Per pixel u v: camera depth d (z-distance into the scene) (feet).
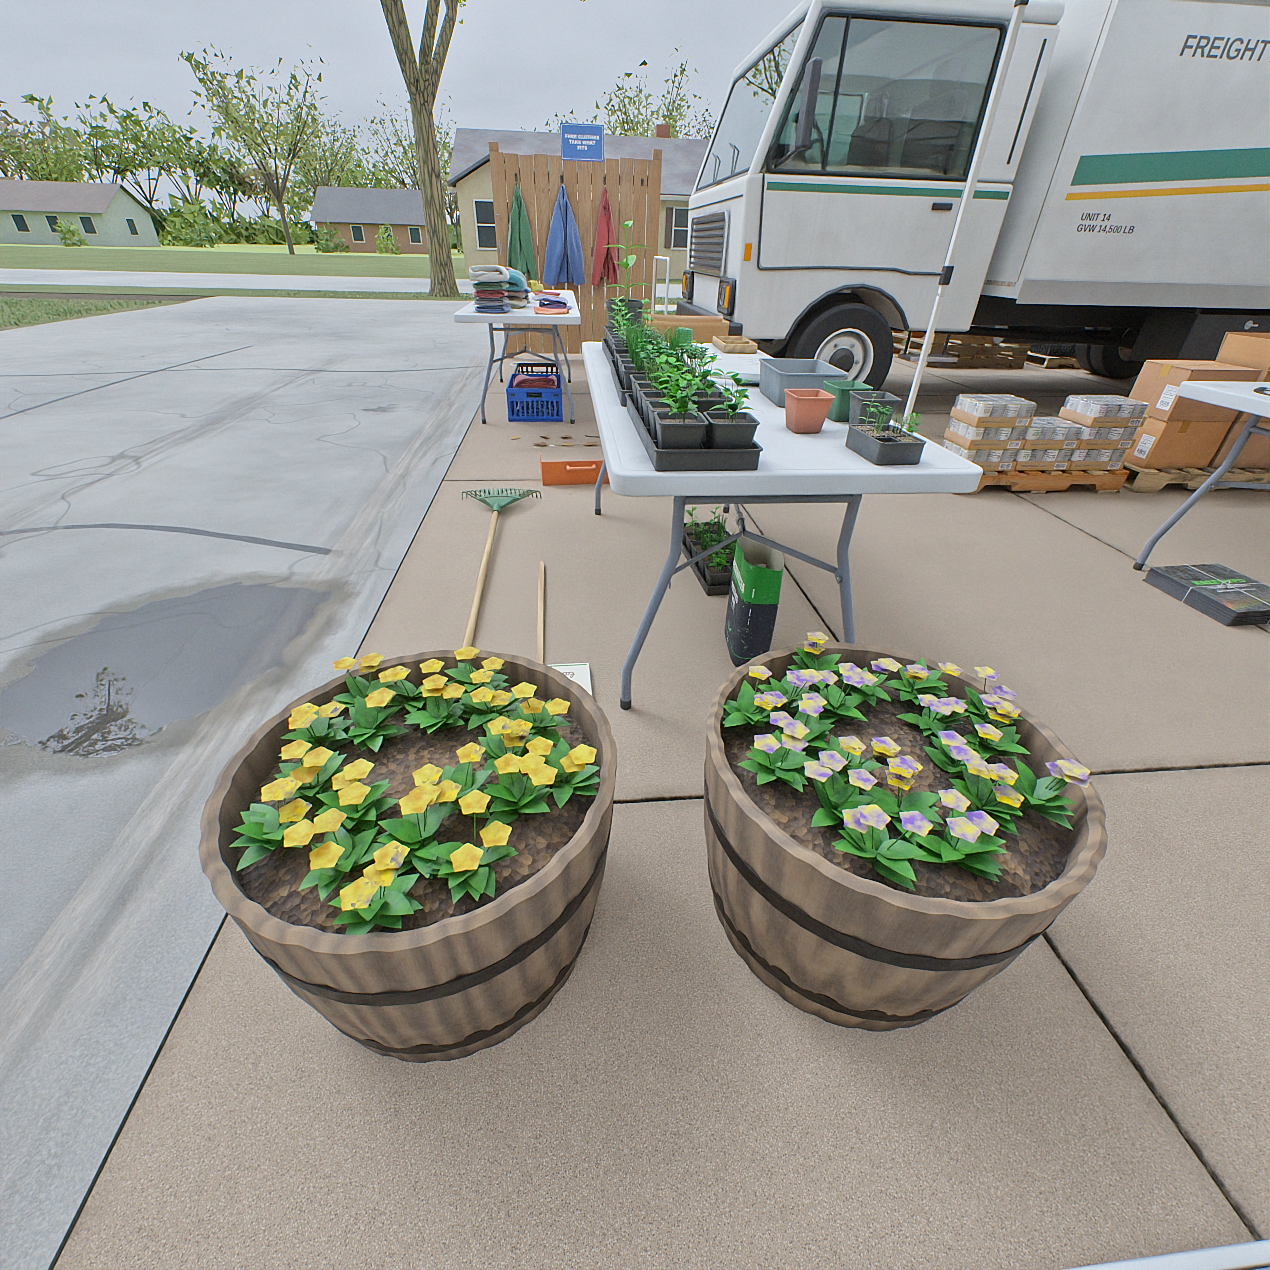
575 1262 2.476
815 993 3.089
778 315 13.911
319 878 2.409
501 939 2.415
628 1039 3.178
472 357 21.945
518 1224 2.568
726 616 6.411
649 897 3.876
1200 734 5.352
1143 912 3.873
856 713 3.355
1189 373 9.995
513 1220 2.578
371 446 12.180
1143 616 7.111
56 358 19.678
